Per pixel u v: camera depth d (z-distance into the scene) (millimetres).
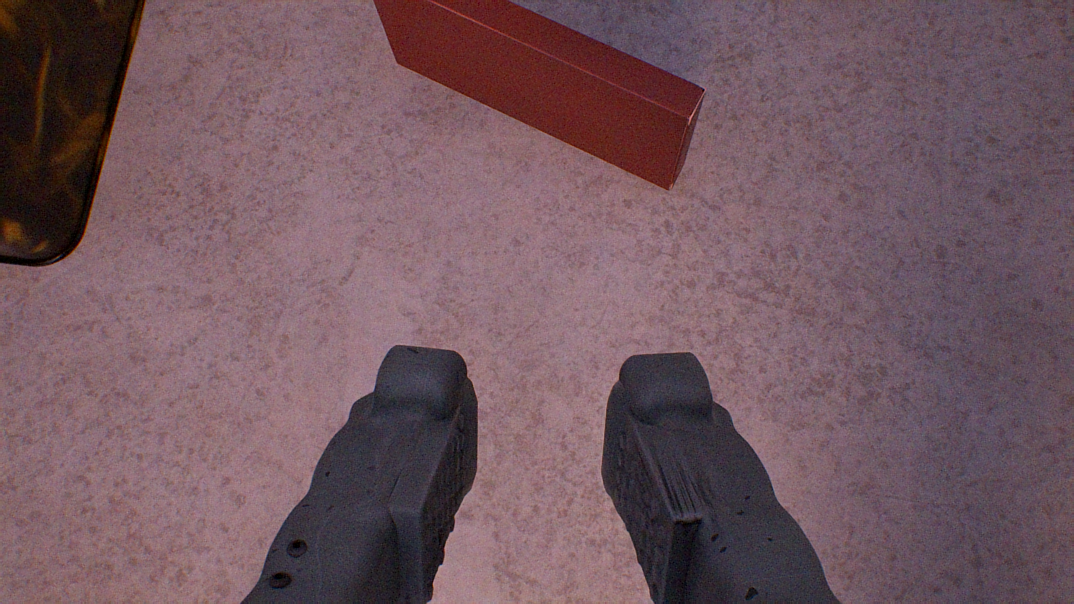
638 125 404
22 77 404
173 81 482
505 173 462
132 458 432
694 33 478
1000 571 405
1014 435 420
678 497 144
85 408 439
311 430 433
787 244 447
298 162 468
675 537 141
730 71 472
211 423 435
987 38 471
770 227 450
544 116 447
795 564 134
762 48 474
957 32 473
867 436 422
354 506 141
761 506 145
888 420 424
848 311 438
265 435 433
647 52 476
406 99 475
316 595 125
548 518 418
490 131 468
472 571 414
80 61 445
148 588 417
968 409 424
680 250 448
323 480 147
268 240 458
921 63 469
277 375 440
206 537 422
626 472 167
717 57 474
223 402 438
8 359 447
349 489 146
